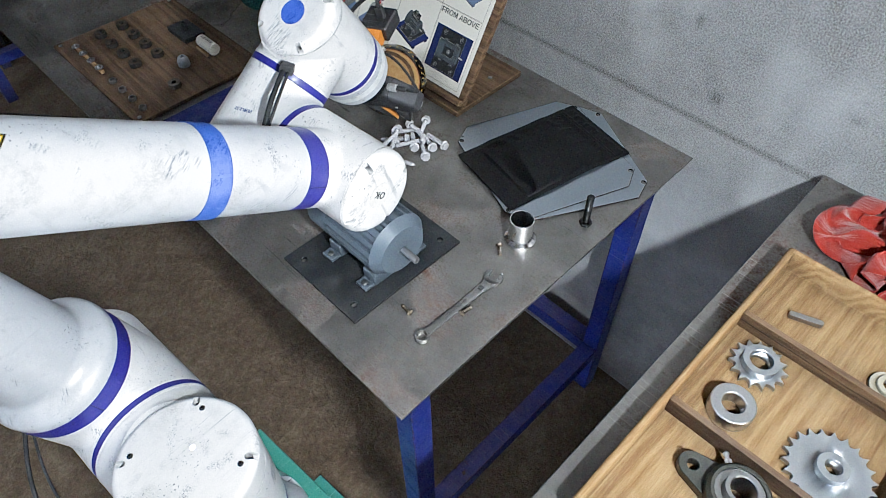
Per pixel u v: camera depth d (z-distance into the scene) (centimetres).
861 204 90.5
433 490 125.3
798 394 75.8
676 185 123.7
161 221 55.6
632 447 71.9
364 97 88.2
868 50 87.1
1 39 259.2
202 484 70.4
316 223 100.7
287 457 101.6
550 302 169.5
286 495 85.9
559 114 124.2
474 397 173.4
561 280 168.8
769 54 97.0
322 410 171.4
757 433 72.8
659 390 77.1
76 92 131.0
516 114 124.6
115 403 76.0
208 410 75.9
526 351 182.2
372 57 83.7
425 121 122.5
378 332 94.4
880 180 95.5
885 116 90.1
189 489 70.1
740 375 76.8
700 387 76.5
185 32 141.1
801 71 95.0
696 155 116.6
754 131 105.8
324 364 180.1
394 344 93.1
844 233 88.6
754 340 80.5
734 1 96.4
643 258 141.6
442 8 123.7
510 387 175.2
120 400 76.4
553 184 111.7
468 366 179.4
